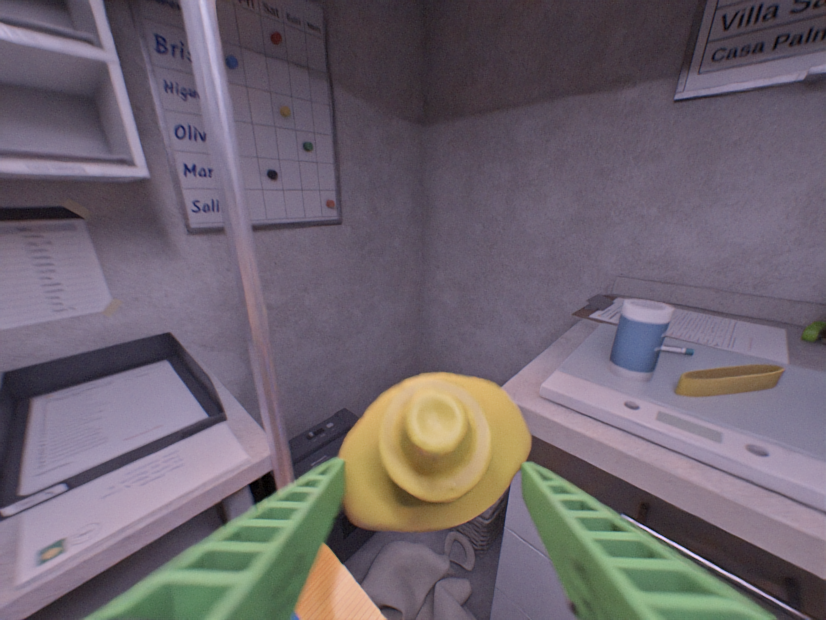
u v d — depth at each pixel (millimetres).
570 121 868
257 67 754
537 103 912
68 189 592
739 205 693
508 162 1012
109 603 499
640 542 75
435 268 1332
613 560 67
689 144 721
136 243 681
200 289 790
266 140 807
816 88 589
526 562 593
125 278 682
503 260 1110
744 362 468
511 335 1165
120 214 652
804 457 303
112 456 460
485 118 1026
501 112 987
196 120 695
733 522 290
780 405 372
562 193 927
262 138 799
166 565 551
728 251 722
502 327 1182
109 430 512
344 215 1041
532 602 609
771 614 355
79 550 337
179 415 546
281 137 831
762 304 695
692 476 309
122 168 463
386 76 1029
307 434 1046
